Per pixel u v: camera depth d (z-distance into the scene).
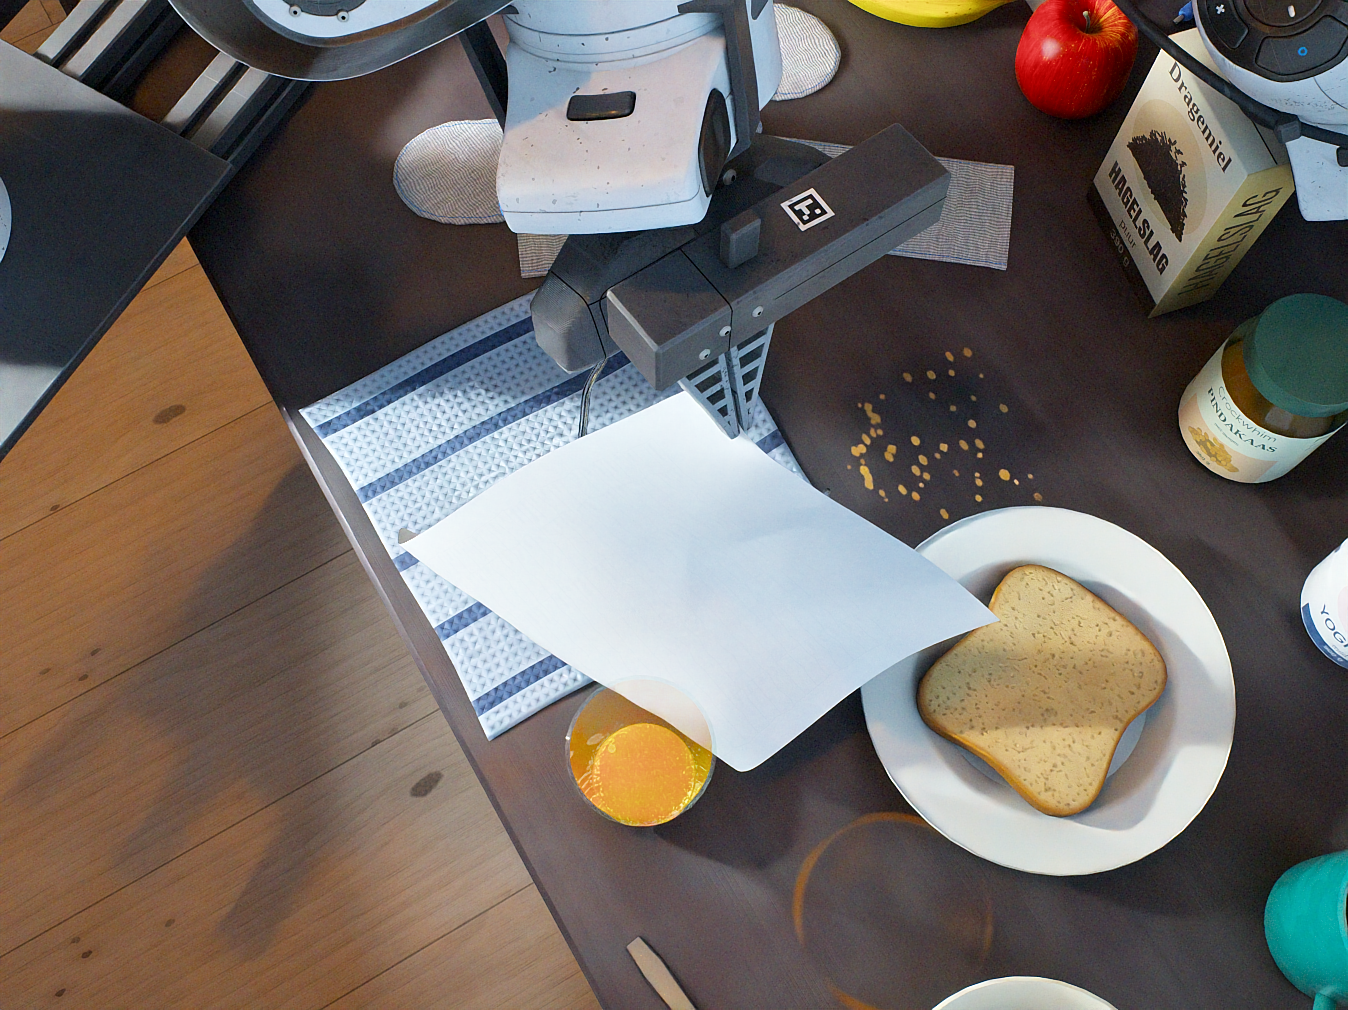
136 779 1.509
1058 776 0.738
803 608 0.710
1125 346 0.855
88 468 1.632
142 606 1.575
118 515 1.612
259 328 0.859
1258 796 0.762
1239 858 0.751
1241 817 0.758
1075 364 0.851
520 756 0.770
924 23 0.922
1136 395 0.844
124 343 1.688
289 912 1.462
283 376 0.848
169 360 1.680
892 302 0.865
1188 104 0.742
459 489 0.822
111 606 1.575
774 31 0.451
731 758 0.741
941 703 0.752
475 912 1.462
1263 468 0.791
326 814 1.496
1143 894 0.745
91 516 1.612
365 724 1.530
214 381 1.670
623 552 0.707
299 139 0.906
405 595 0.801
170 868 1.477
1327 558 0.777
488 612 0.796
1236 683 0.784
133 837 1.488
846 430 0.836
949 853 0.752
